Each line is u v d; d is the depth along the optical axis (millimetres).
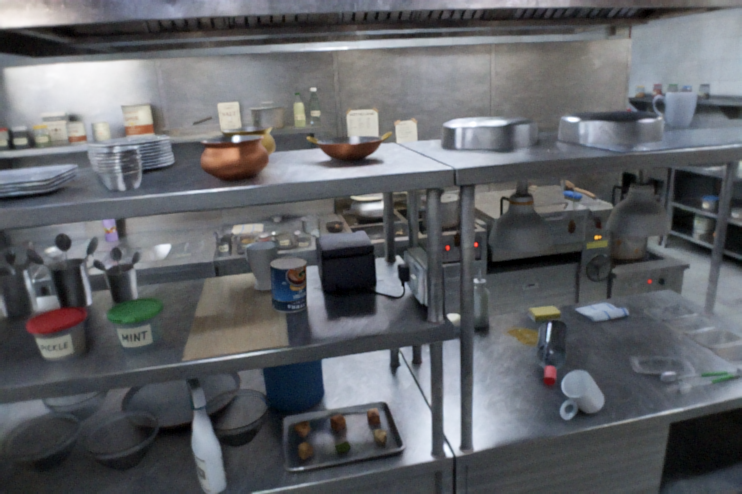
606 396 1447
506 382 1544
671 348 1672
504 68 3642
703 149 1140
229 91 3318
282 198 980
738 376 1485
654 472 1421
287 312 1234
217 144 989
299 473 1222
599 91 3838
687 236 4830
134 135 3047
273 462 1263
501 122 1277
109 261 2879
